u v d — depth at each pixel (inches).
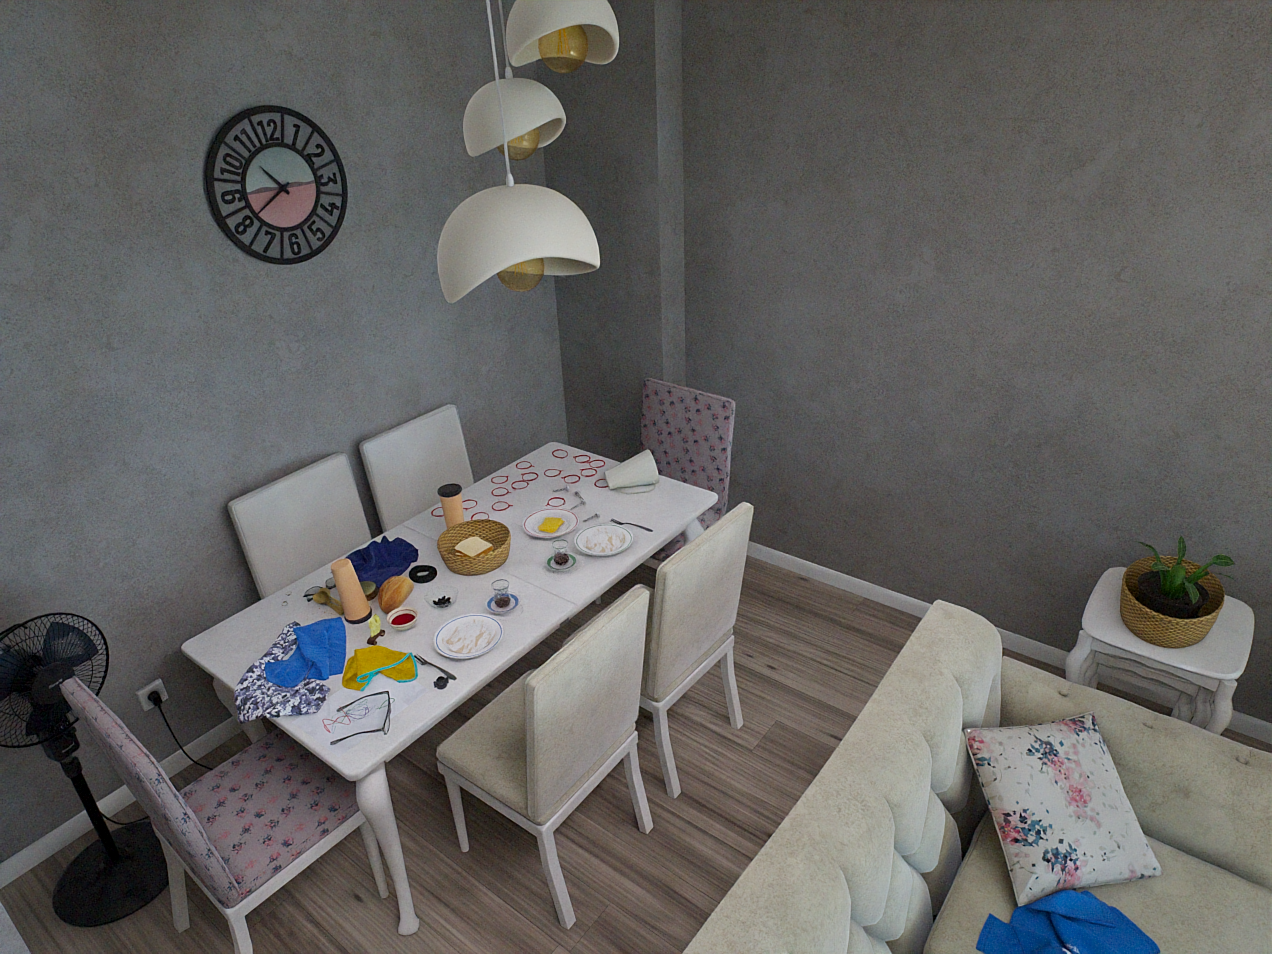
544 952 96.18
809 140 125.67
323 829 91.64
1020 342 118.30
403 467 135.42
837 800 70.48
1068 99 103.67
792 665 136.65
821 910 62.59
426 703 90.18
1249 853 82.03
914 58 112.50
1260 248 97.91
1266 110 92.97
